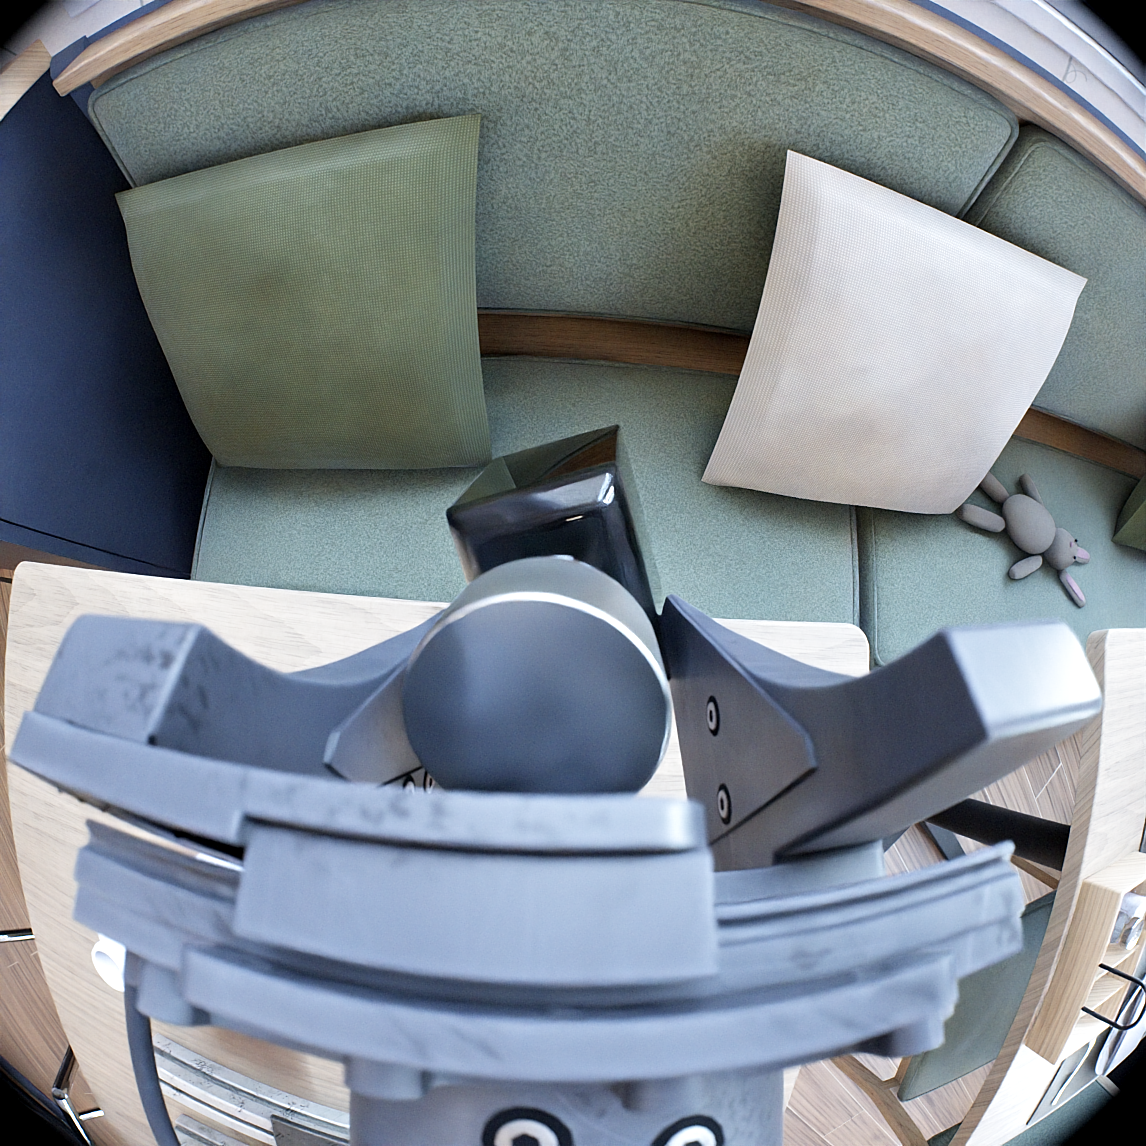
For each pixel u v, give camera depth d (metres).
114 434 0.499
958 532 0.622
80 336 0.403
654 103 0.328
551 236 0.479
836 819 0.052
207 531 0.608
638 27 0.257
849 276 0.363
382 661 0.088
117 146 0.287
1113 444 0.761
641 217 0.454
